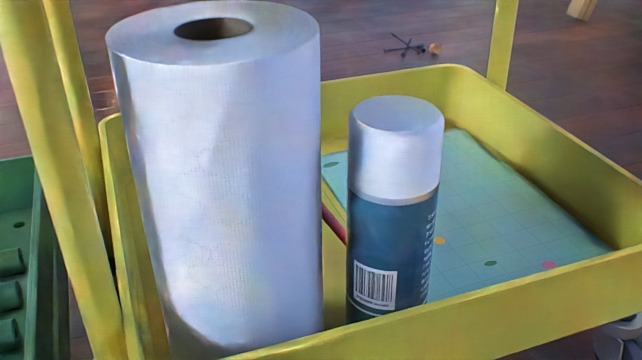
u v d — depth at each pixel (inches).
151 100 11.78
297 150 13.03
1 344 17.07
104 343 14.46
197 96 11.48
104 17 63.27
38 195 20.50
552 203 22.99
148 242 14.63
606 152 38.08
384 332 14.83
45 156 11.76
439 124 13.82
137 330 15.49
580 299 16.97
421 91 28.46
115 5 66.97
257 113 11.93
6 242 21.88
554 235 21.32
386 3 66.24
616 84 47.09
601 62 51.05
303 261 14.71
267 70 11.60
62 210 12.43
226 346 15.00
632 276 17.29
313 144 13.58
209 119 11.74
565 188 22.90
